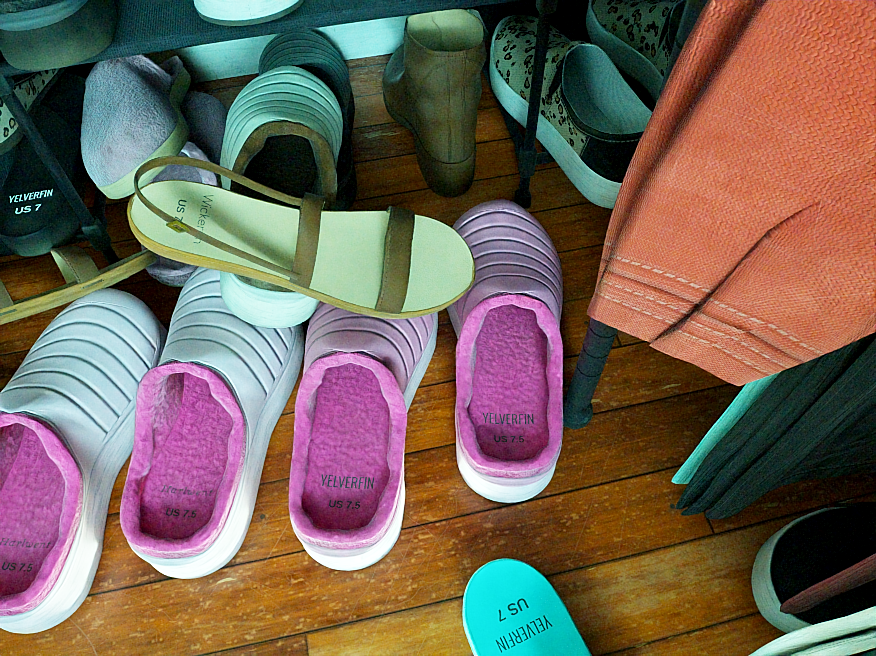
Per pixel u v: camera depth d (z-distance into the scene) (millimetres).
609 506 486
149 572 463
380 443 478
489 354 523
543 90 577
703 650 428
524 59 604
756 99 123
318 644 435
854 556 409
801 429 254
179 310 508
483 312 471
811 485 492
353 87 777
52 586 415
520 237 541
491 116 742
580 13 746
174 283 591
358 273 467
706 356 190
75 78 614
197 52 757
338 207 645
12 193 552
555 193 671
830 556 410
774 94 120
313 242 414
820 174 128
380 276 472
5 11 385
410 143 718
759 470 288
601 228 643
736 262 157
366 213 482
